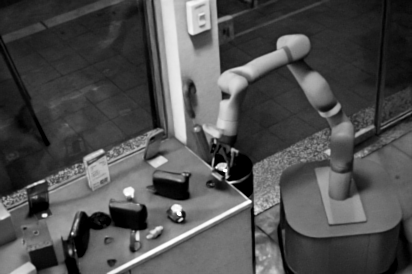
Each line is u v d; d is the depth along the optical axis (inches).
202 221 100.99
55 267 95.59
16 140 156.53
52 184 111.15
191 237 100.01
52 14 203.58
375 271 116.94
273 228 130.67
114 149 117.19
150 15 107.65
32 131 158.89
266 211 134.31
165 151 113.98
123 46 185.94
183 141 115.26
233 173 120.81
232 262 107.98
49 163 149.49
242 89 96.96
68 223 102.24
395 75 167.76
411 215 130.89
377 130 149.43
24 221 103.07
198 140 109.43
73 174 112.77
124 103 165.16
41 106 166.42
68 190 107.93
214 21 106.22
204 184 107.17
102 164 106.36
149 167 111.08
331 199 117.60
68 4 207.94
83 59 182.00
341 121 111.65
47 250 93.85
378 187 119.74
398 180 138.74
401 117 152.87
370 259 115.15
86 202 105.57
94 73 176.36
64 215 103.61
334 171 114.22
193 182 107.68
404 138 148.94
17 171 147.97
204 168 110.09
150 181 108.46
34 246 92.74
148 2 106.53
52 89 171.95
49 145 154.42
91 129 157.95
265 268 123.14
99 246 98.28
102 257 96.60
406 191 136.11
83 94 169.25
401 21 188.08
